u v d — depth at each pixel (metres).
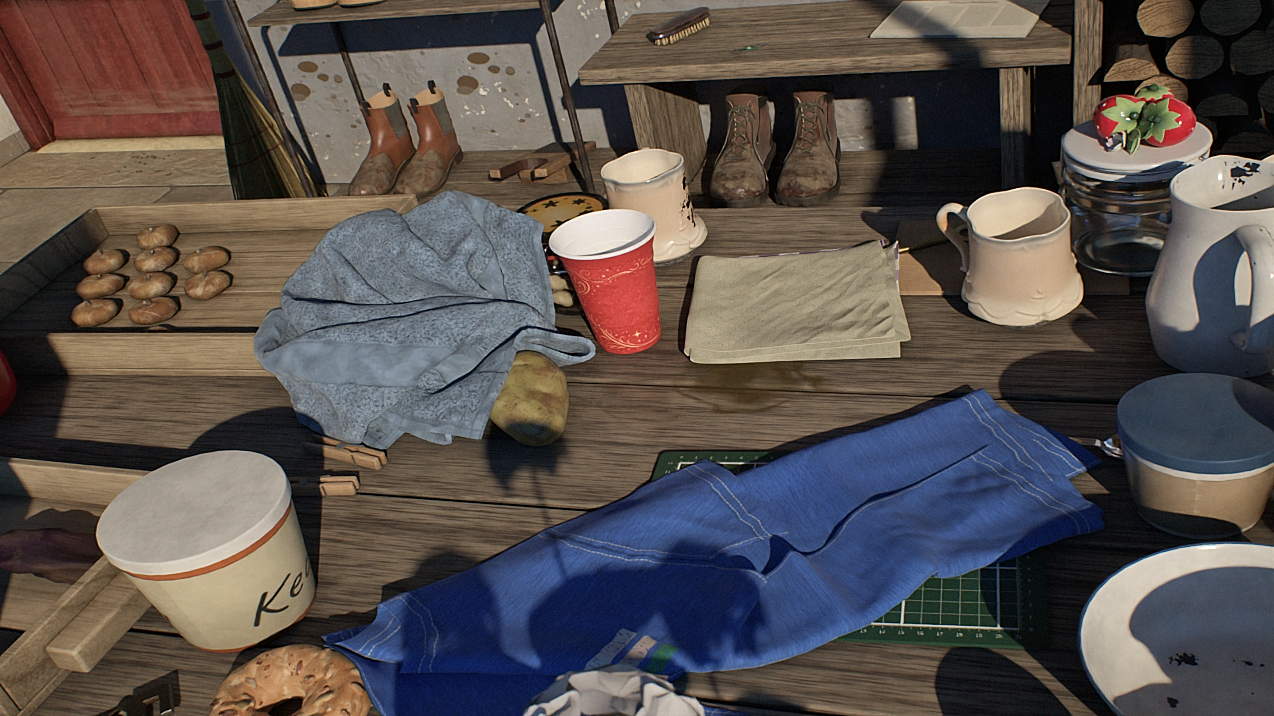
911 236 1.086
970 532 0.757
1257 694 0.633
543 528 0.839
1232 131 2.276
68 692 0.778
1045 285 0.914
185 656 0.788
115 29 3.702
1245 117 2.299
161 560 0.718
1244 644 0.658
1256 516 0.727
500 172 2.787
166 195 3.495
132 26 3.678
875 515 0.768
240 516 0.742
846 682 0.686
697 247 1.142
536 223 1.006
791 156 2.669
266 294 1.182
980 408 0.858
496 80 3.030
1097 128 0.937
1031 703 0.655
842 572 0.744
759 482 0.824
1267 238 0.768
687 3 2.769
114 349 1.089
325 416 0.974
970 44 2.321
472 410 0.905
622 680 0.366
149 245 1.301
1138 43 2.282
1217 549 0.654
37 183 3.725
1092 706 0.647
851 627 0.704
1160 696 0.641
